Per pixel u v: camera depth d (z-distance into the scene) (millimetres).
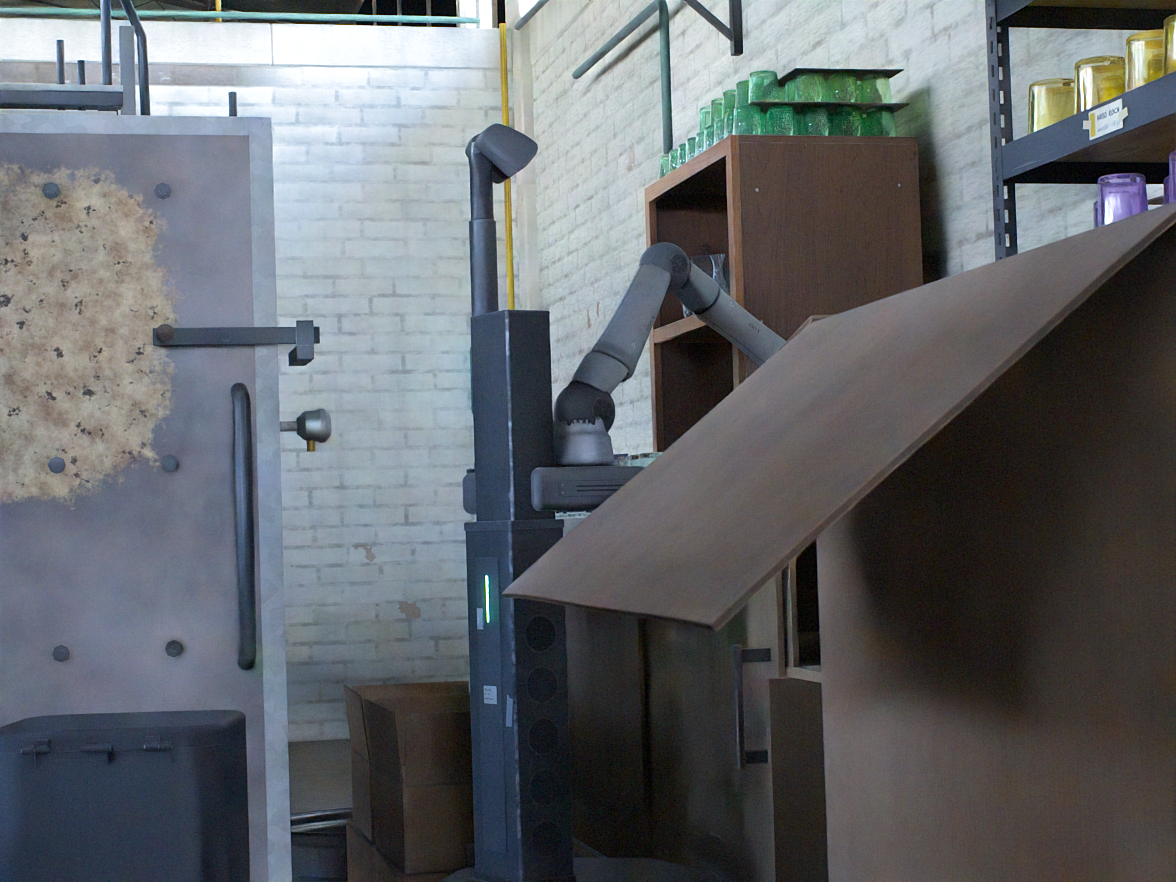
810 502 1186
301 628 9449
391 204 9630
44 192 3917
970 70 4937
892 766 1677
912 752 1631
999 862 1468
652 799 4671
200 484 3959
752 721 3959
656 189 5603
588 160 8614
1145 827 1247
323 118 9577
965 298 1410
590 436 3961
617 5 8112
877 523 1702
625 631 4788
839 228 5016
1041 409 1379
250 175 4003
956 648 1536
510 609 3837
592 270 8591
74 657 3893
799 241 4992
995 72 3388
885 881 1700
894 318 1546
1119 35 4244
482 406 3951
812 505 1175
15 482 3884
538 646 3858
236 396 3917
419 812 4487
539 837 3838
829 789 1840
